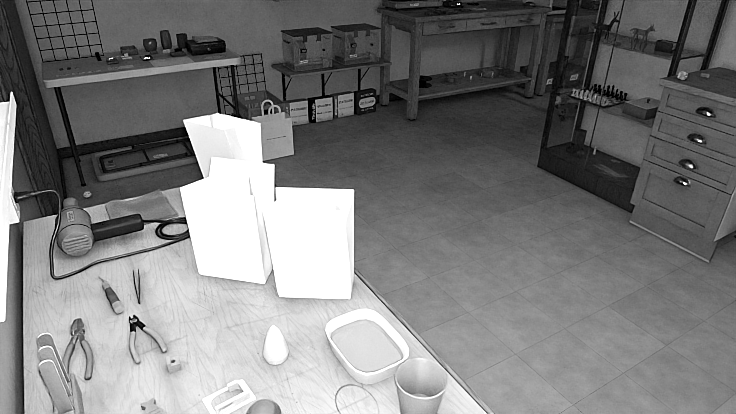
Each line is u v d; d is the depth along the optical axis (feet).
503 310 7.745
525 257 8.995
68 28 11.244
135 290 3.377
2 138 1.992
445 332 7.307
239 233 3.268
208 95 13.567
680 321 7.568
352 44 13.927
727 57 9.321
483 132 14.371
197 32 12.727
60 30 10.670
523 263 8.834
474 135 14.152
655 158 9.131
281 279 3.231
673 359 6.887
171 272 3.560
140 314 3.172
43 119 10.203
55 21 11.056
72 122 12.121
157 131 13.267
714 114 8.059
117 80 12.245
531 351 7.001
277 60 14.142
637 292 8.170
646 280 8.454
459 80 16.428
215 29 12.922
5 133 2.039
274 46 13.922
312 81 14.978
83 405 2.559
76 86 11.834
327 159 12.538
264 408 2.384
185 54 11.559
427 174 11.894
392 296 7.994
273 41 13.847
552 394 6.352
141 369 2.781
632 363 6.820
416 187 11.300
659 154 9.072
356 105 15.349
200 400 2.611
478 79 16.587
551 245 9.347
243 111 12.711
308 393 2.668
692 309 7.813
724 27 9.236
